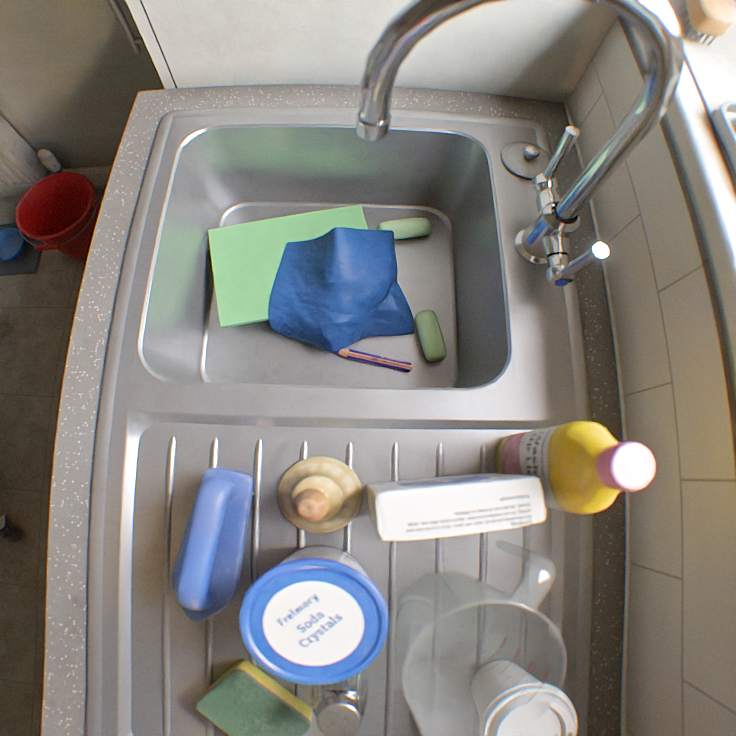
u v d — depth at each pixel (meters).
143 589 0.427
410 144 0.600
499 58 0.528
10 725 1.099
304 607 0.322
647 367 0.441
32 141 1.285
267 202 0.736
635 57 0.423
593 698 0.402
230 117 0.569
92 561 0.424
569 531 0.447
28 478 1.300
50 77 1.034
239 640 0.417
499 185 0.550
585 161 0.559
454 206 0.701
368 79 0.278
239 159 0.632
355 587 0.327
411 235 0.708
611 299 0.513
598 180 0.371
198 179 0.623
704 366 0.355
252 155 0.624
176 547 0.440
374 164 0.644
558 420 0.477
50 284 1.468
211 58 0.535
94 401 0.471
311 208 0.738
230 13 0.466
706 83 0.346
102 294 0.503
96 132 1.276
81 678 0.395
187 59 0.534
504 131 0.574
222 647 0.414
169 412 0.469
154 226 0.523
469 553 0.446
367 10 0.465
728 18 0.326
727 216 0.307
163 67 0.546
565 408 0.480
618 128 0.317
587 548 0.441
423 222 0.702
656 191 0.415
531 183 0.553
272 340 0.680
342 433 0.475
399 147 0.607
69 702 0.387
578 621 0.422
